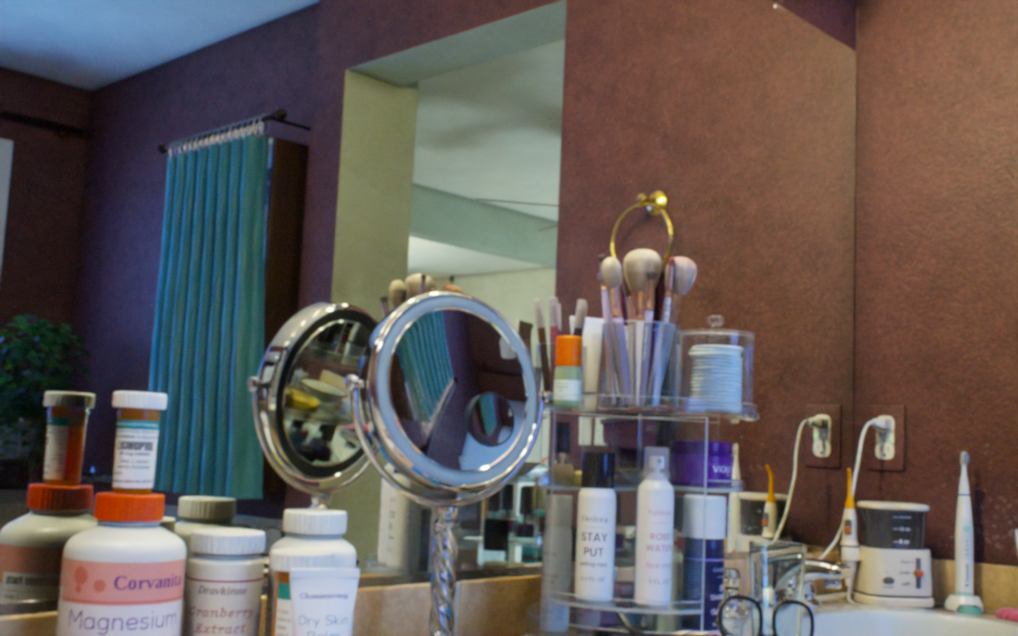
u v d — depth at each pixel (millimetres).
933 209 1999
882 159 2077
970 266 1941
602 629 1219
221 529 1023
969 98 1976
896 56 2081
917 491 1961
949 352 1950
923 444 1963
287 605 955
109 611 897
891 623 1659
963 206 1962
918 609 1694
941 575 1903
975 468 1897
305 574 891
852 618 1641
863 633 1644
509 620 1365
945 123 2001
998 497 1866
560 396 1268
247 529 1035
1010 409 1868
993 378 1893
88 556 903
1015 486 1849
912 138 2041
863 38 2131
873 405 2029
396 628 1236
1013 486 1851
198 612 970
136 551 909
